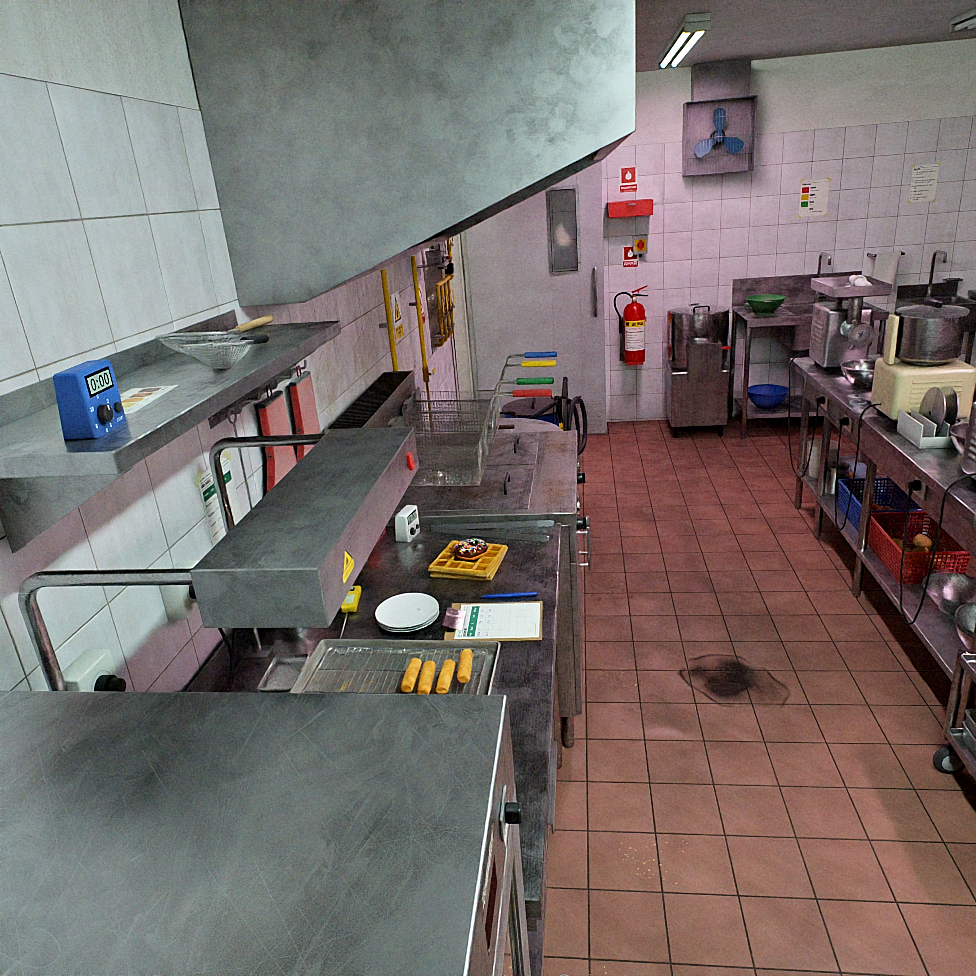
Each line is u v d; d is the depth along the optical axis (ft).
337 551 3.236
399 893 2.122
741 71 15.889
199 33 5.050
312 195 5.364
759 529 13.129
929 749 7.981
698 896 6.573
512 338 17.901
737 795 7.598
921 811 7.238
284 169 5.318
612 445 17.863
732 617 10.620
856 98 16.271
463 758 2.607
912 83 16.051
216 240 5.414
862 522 10.415
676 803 7.563
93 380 3.045
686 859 6.937
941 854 6.778
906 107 16.229
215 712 2.953
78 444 2.998
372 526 3.769
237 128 5.250
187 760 2.706
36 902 2.188
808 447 16.720
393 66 4.993
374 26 4.916
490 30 4.850
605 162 17.296
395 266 10.590
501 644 5.370
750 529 13.156
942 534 10.102
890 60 15.940
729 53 14.949
